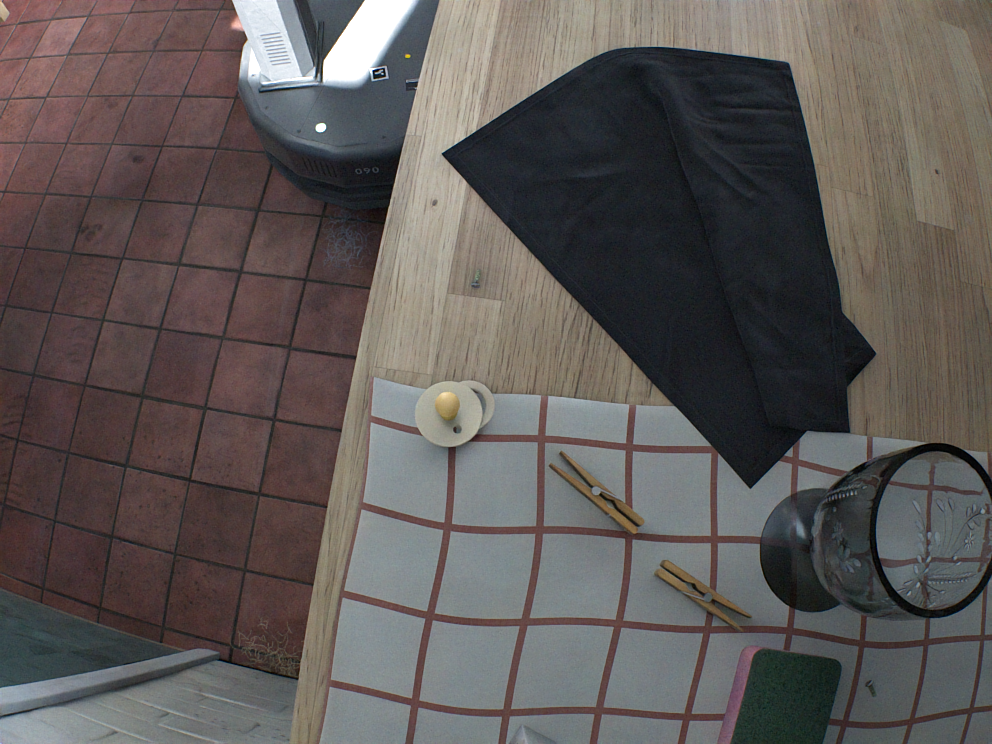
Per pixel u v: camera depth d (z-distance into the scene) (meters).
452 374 0.484
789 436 0.465
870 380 0.479
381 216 1.534
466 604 0.439
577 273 0.503
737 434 0.466
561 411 0.474
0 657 0.823
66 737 0.601
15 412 1.412
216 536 1.337
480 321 0.494
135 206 1.556
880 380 0.478
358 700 0.420
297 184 1.458
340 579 0.445
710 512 0.453
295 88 1.342
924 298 0.497
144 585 1.306
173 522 1.345
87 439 1.394
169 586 1.308
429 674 0.426
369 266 1.499
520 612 0.437
